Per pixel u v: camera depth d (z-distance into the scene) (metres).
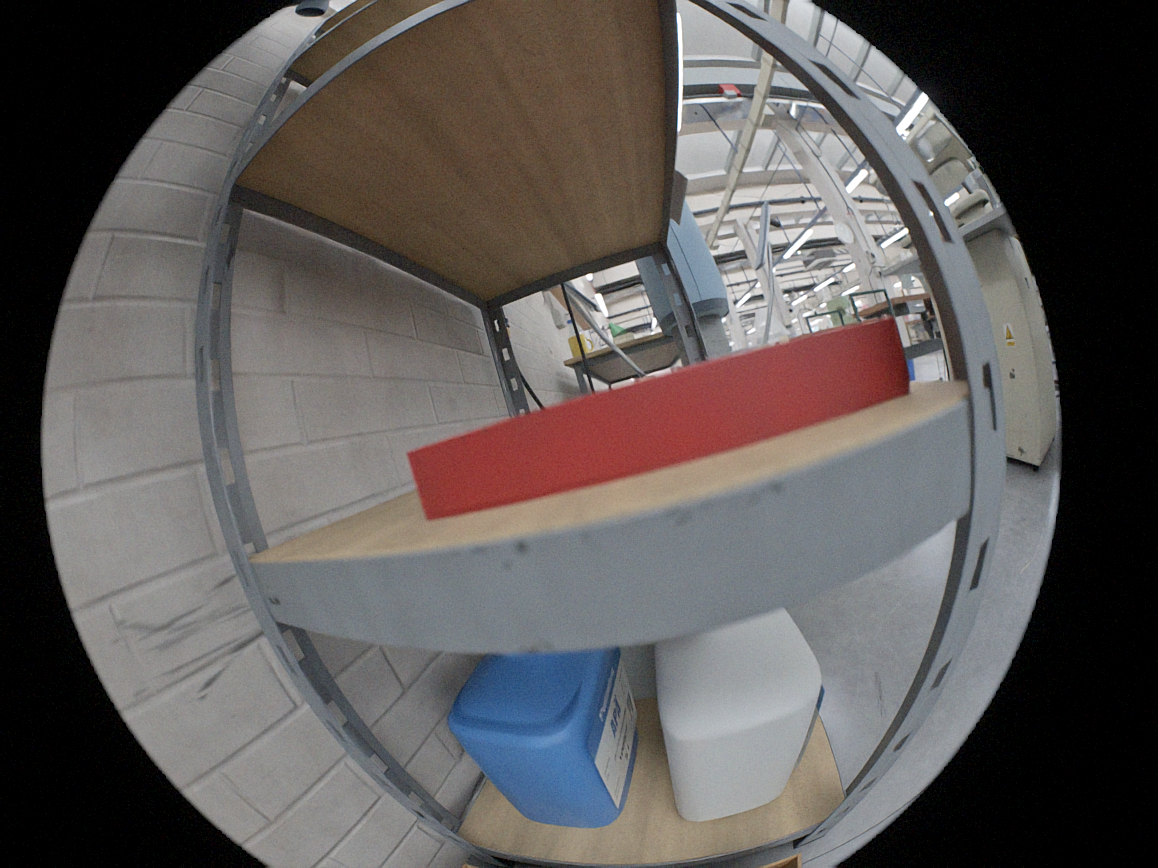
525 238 0.540
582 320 2.449
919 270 0.703
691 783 0.156
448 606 0.108
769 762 0.138
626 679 0.332
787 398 0.109
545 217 0.486
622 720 0.281
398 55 0.120
